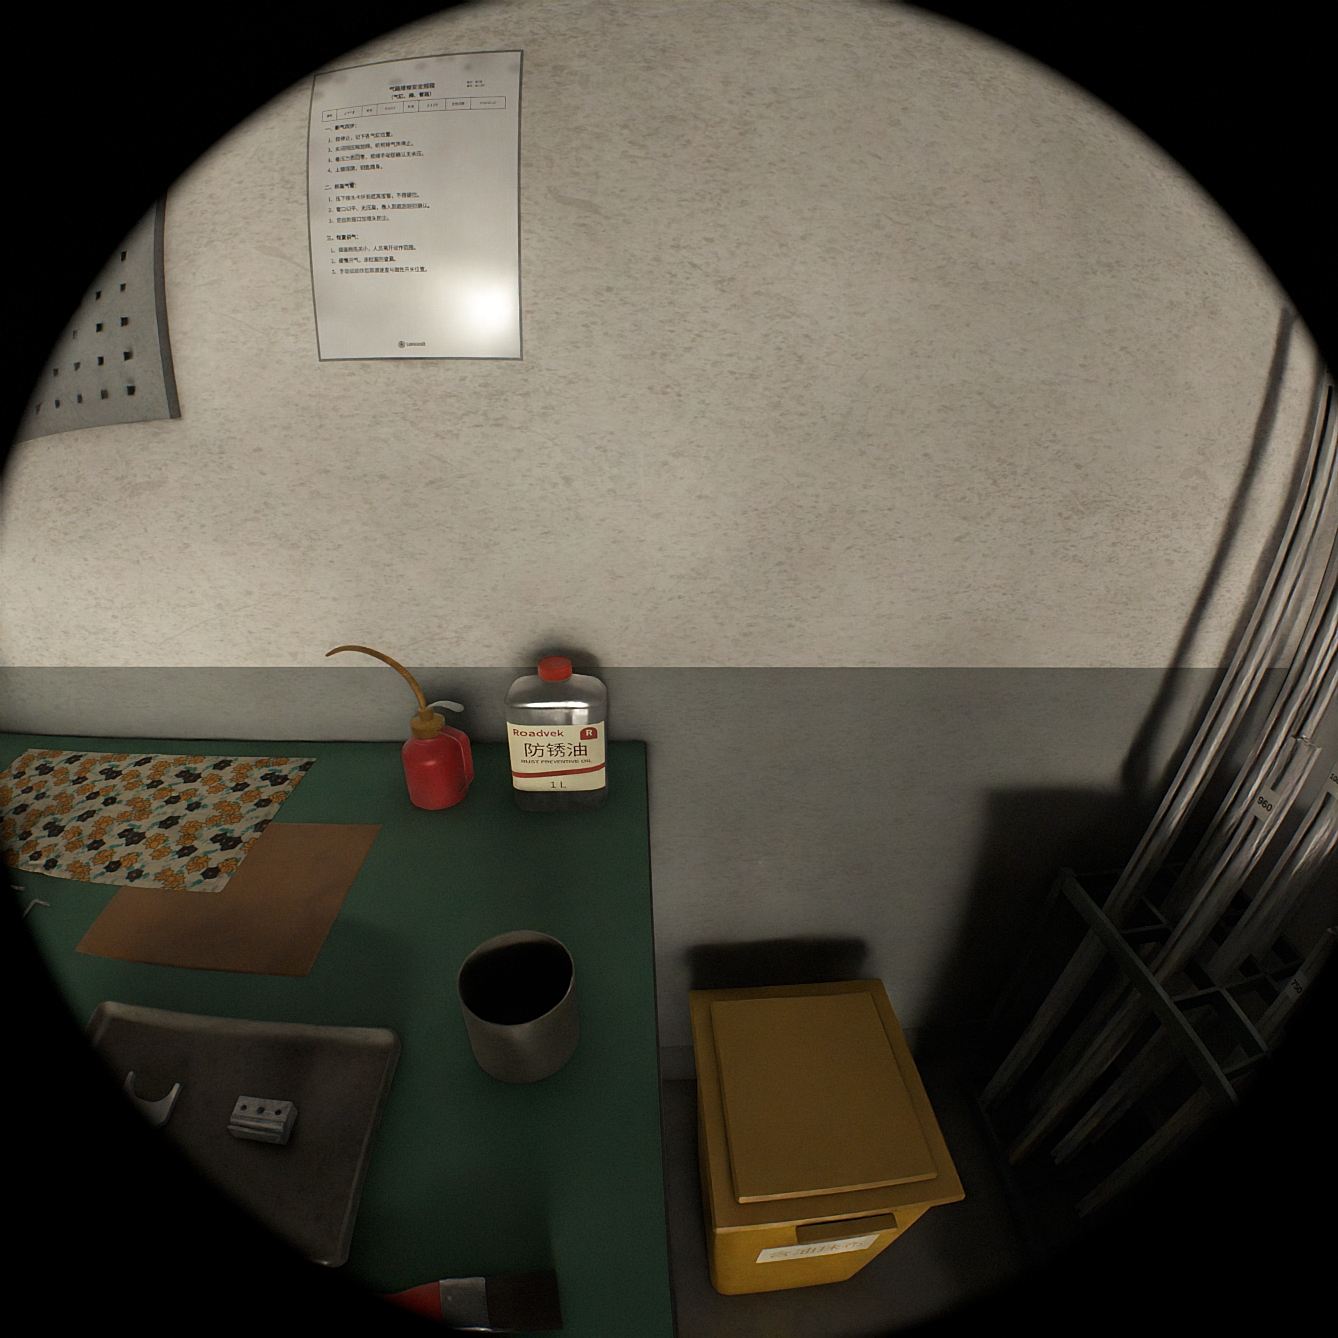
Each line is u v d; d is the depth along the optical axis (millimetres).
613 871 604
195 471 631
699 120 531
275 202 524
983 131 544
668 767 854
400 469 654
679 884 953
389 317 586
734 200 566
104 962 446
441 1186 339
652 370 632
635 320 609
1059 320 633
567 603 737
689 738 836
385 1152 354
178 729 768
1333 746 786
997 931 1075
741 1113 735
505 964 453
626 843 642
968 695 841
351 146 510
